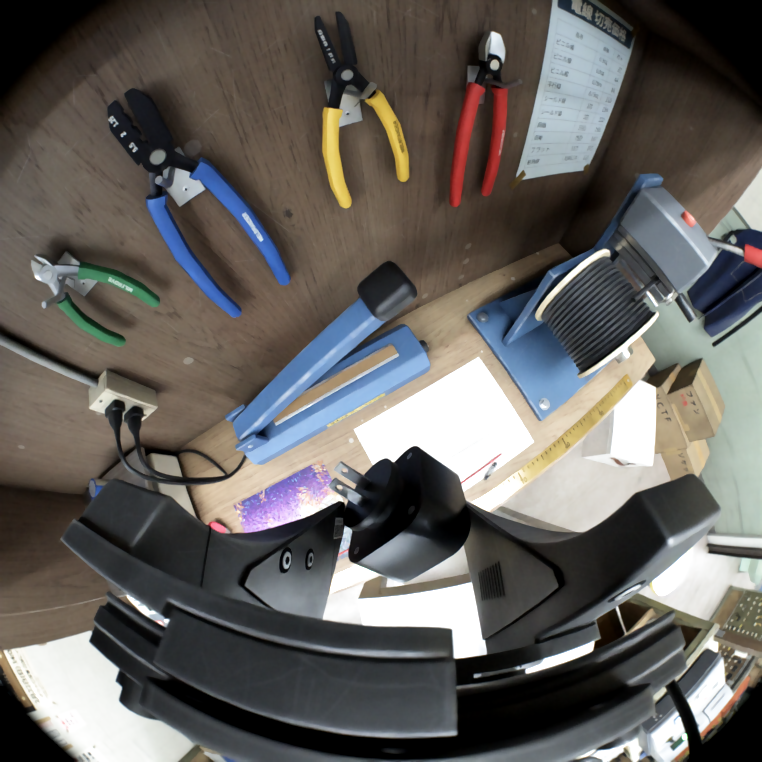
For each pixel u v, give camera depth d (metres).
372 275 0.255
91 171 0.066
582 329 0.237
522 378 0.408
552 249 0.496
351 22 0.064
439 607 0.367
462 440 0.401
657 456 1.004
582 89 0.131
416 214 0.272
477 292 0.474
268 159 0.145
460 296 0.475
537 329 0.430
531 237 0.429
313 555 0.085
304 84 0.102
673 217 0.125
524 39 0.081
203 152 0.113
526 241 0.435
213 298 0.206
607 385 0.399
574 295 0.232
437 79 0.125
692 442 0.805
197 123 0.092
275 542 0.062
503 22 0.065
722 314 0.506
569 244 0.472
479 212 0.311
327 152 0.147
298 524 0.086
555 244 0.500
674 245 0.138
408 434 0.412
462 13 0.061
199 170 0.110
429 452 0.401
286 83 0.096
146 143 0.073
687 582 0.681
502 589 0.066
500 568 0.071
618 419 0.884
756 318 0.338
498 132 0.176
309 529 0.084
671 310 0.833
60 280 0.101
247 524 0.388
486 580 0.080
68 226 0.079
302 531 0.080
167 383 0.284
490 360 0.434
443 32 0.080
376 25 0.070
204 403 0.370
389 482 0.113
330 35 0.071
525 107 0.164
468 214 0.306
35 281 0.080
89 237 0.100
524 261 0.489
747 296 0.340
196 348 0.271
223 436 0.438
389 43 0.087
